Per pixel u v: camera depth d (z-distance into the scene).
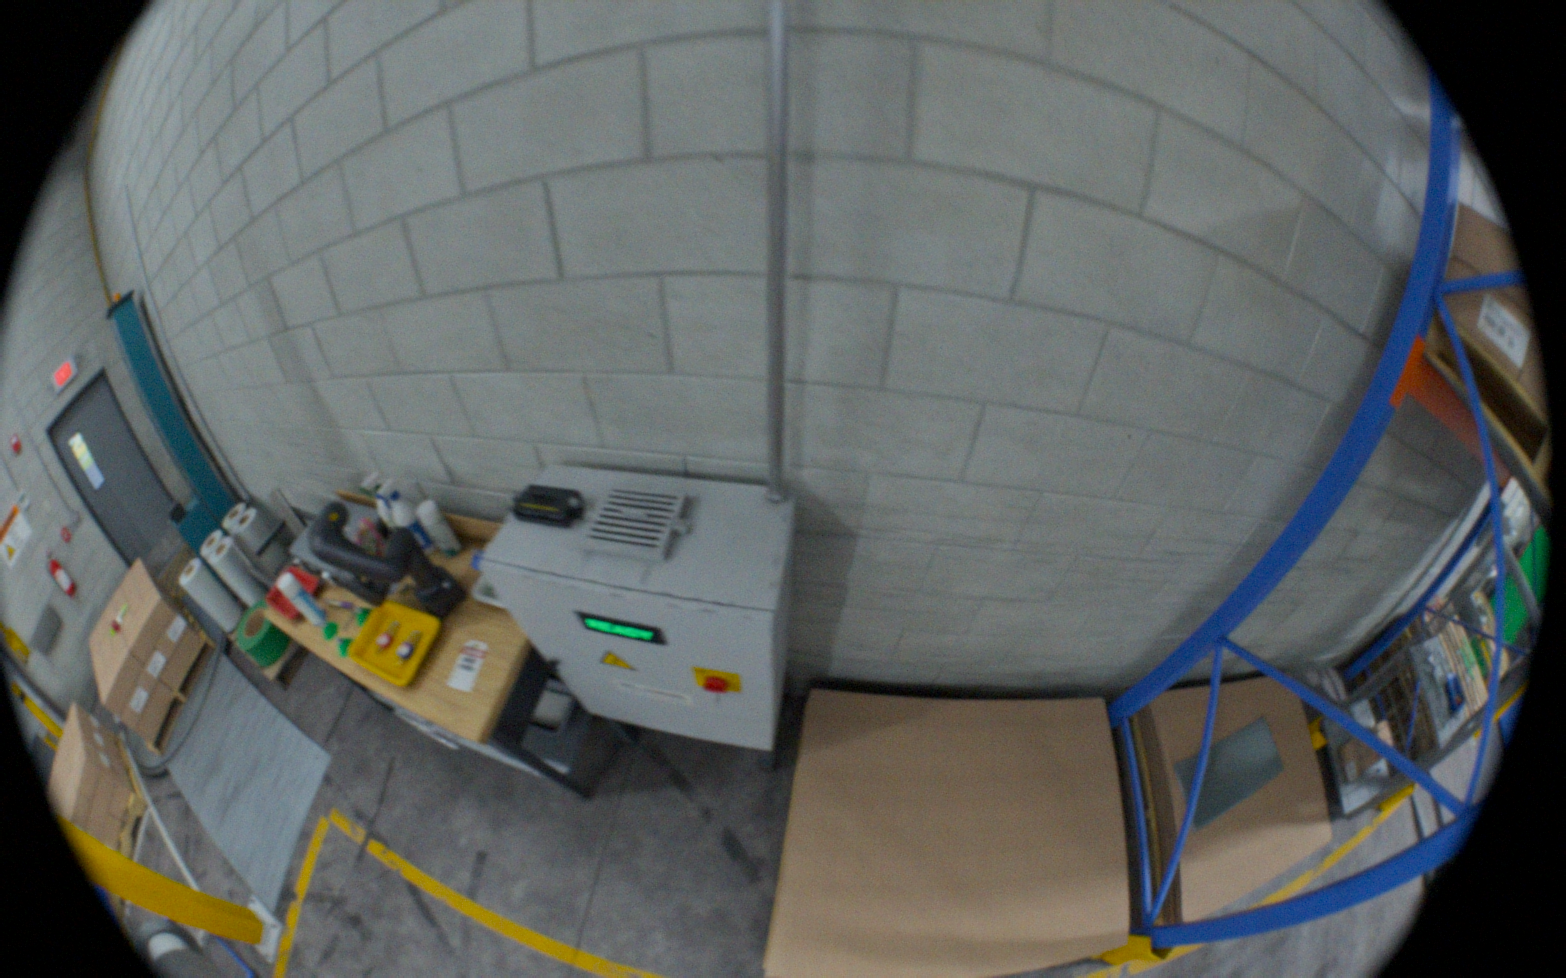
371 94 0.483
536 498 0.882
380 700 1.397
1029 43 0.386
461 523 1.258
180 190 0.483
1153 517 0.899
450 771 1.406
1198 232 0.484
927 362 0.775
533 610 0.871
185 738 0.910
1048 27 0.360
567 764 1.332
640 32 0.461
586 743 1.591
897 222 0.625
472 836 1.216
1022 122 0.475
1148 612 1.137
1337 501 0.556
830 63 0.476
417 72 0.471
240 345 0.992
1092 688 1.501
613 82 0.520
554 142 0.591
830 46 0.458
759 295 0.746
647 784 1.483
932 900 0.951
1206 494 0.818
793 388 0.858
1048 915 0.832
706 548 0.837
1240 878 0.650
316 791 1.139
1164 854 0.921
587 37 0.464
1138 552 0.982
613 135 0.582
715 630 0.775
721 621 0.751
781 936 0.900
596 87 0.525
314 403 1.119
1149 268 0.560
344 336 0.914
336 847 0.979
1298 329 0.497
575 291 0.783
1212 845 0.817
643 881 1.192
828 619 1.355
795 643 1.484
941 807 1.184
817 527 1.097
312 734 1.346
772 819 1.394
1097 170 0.487
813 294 0.730
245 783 0.967
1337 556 0.812
